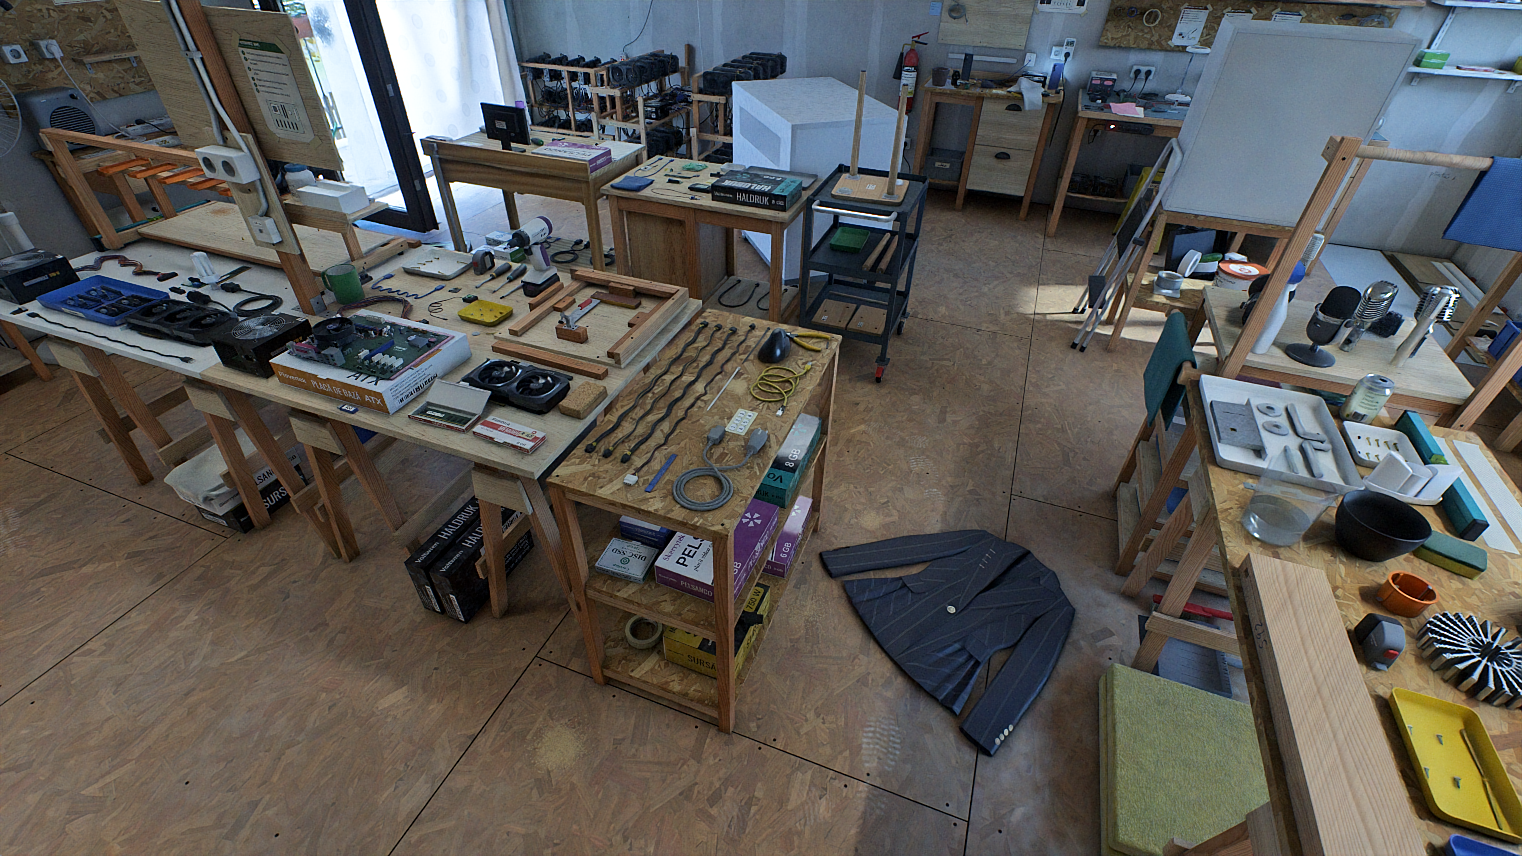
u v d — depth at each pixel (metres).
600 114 4.682
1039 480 2.652
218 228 2.309
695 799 1.690
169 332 1.809
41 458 2.641
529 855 1.584
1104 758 1.747
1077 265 4.248
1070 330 3.595
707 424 1.616
